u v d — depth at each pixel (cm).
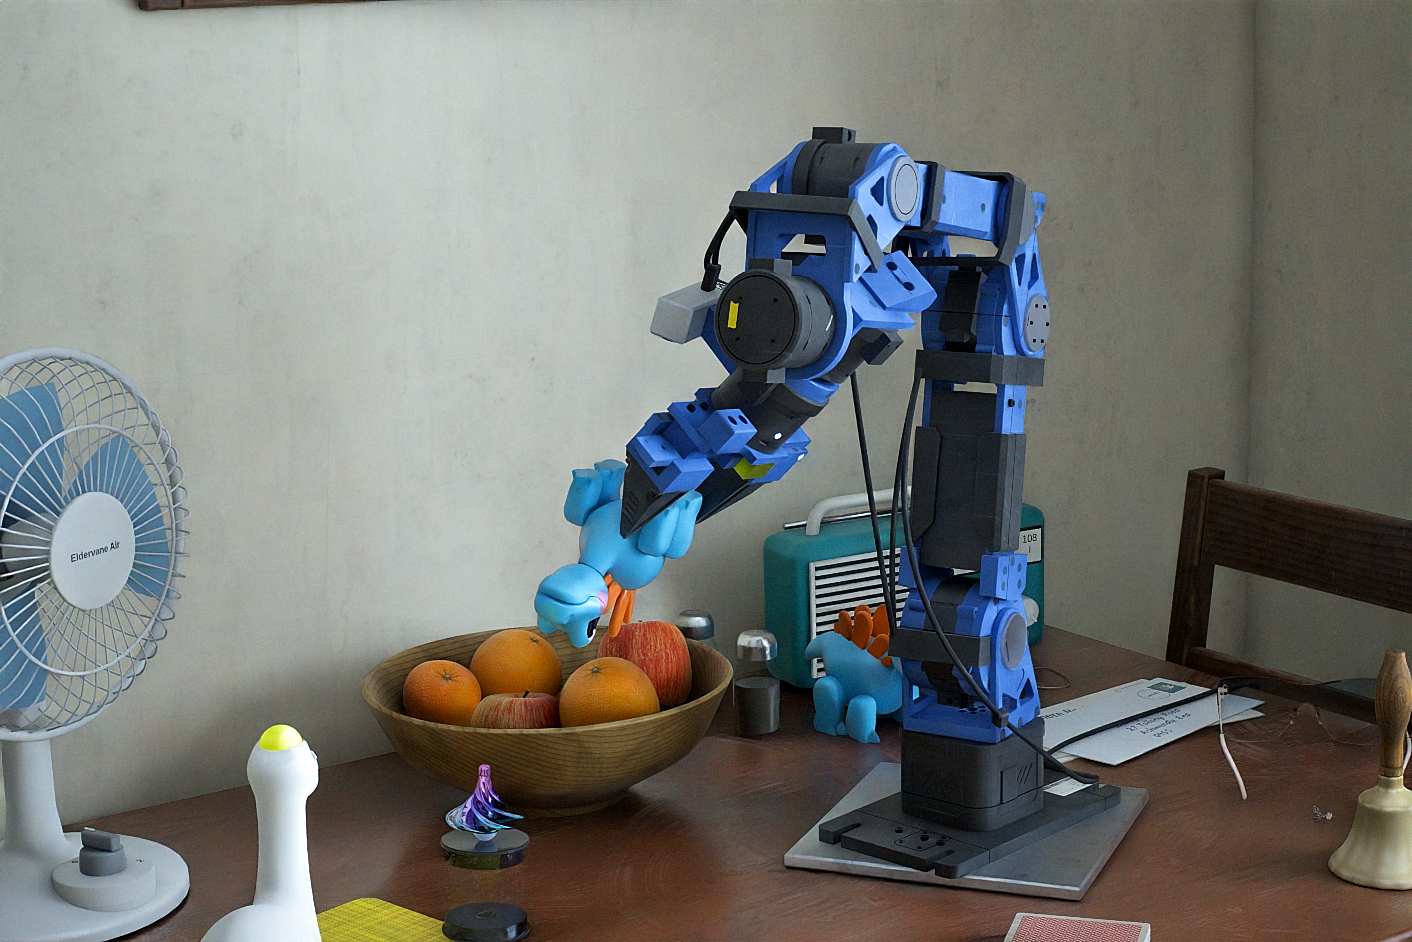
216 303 194.5
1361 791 190.6
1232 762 190.6
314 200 197.9
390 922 169.8
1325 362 253.3
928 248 177.1
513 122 207.1
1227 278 258.2
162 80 189.2
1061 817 181.1
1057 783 188.4
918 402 236.9
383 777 200.5
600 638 207.1
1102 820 183.1
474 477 210.3
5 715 169.0
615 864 180.0
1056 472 248.5
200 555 197.1
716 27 217.2
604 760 182.9
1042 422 246.4
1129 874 175.2
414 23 200.5
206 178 192.4
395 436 205.4
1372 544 220.2
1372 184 245.0
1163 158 250.3
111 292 189.5
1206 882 173.3
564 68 209.1
